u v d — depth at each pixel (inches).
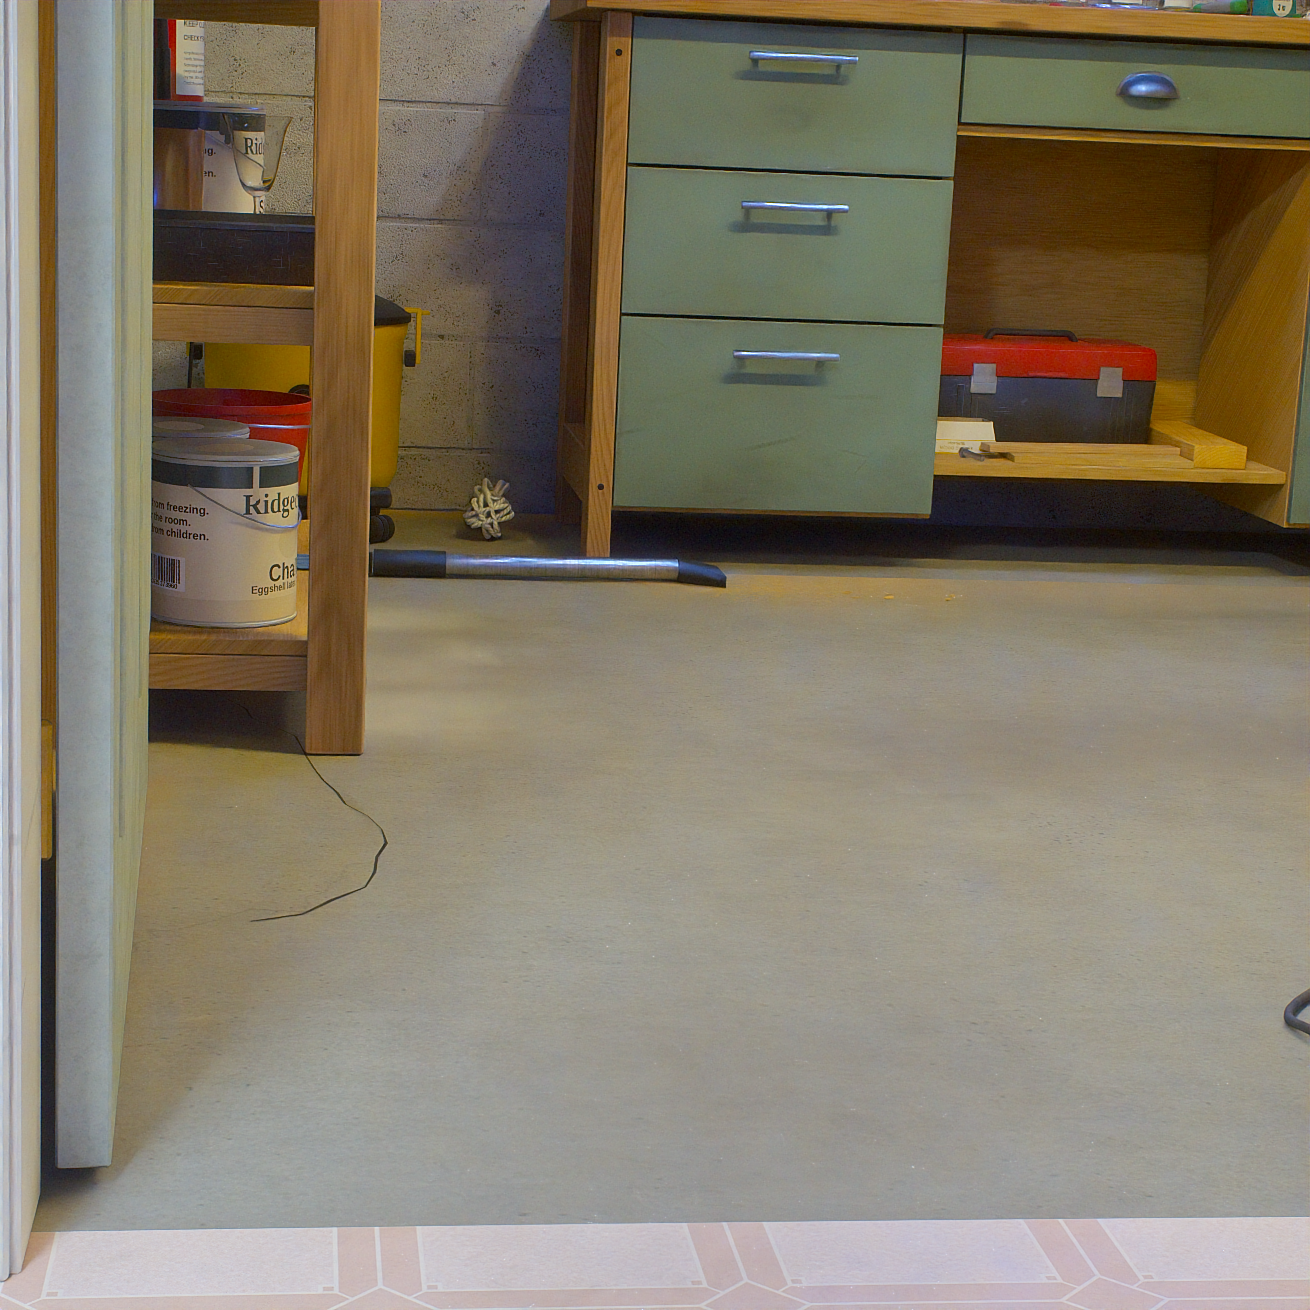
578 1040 78.13
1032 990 84.76
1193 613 156.07
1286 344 168.56
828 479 162.98
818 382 161.63
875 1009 82.17
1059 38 159.24
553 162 178.24
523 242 179.11
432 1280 61.35
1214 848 103.23
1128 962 88.17
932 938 89.79
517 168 178.01
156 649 111.07
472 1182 67.32
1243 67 161.10
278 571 114.29
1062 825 105.64
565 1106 72.82
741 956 86.83
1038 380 173.20
